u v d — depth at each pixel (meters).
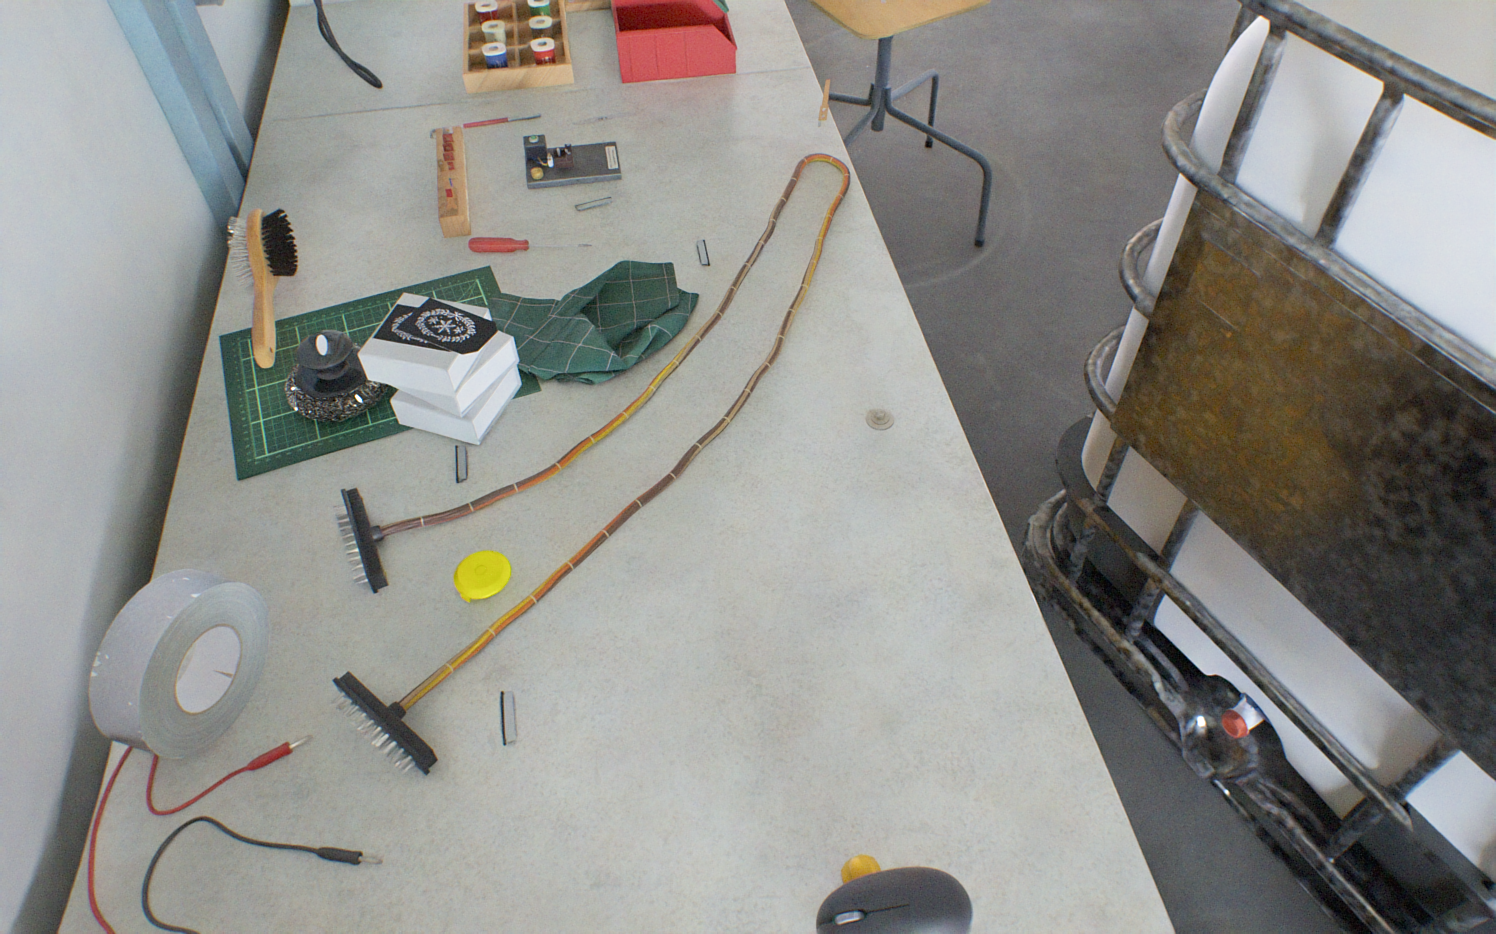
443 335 0.983
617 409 1.070
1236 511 1.401
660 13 1.525
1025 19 3.473
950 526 0.970
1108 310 2.518
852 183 1.330
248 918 0.742
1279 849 1.656
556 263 1.225
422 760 0.798
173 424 1.107
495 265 1.223
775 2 1.649
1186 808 1.712
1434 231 1.049
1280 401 1.261
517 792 0.804
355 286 1.198
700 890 0.755
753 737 0.832
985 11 3.510
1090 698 1.842
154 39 1.129
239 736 0.834
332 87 1.484
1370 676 1.353
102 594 0.916
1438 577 1.159
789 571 0.936
